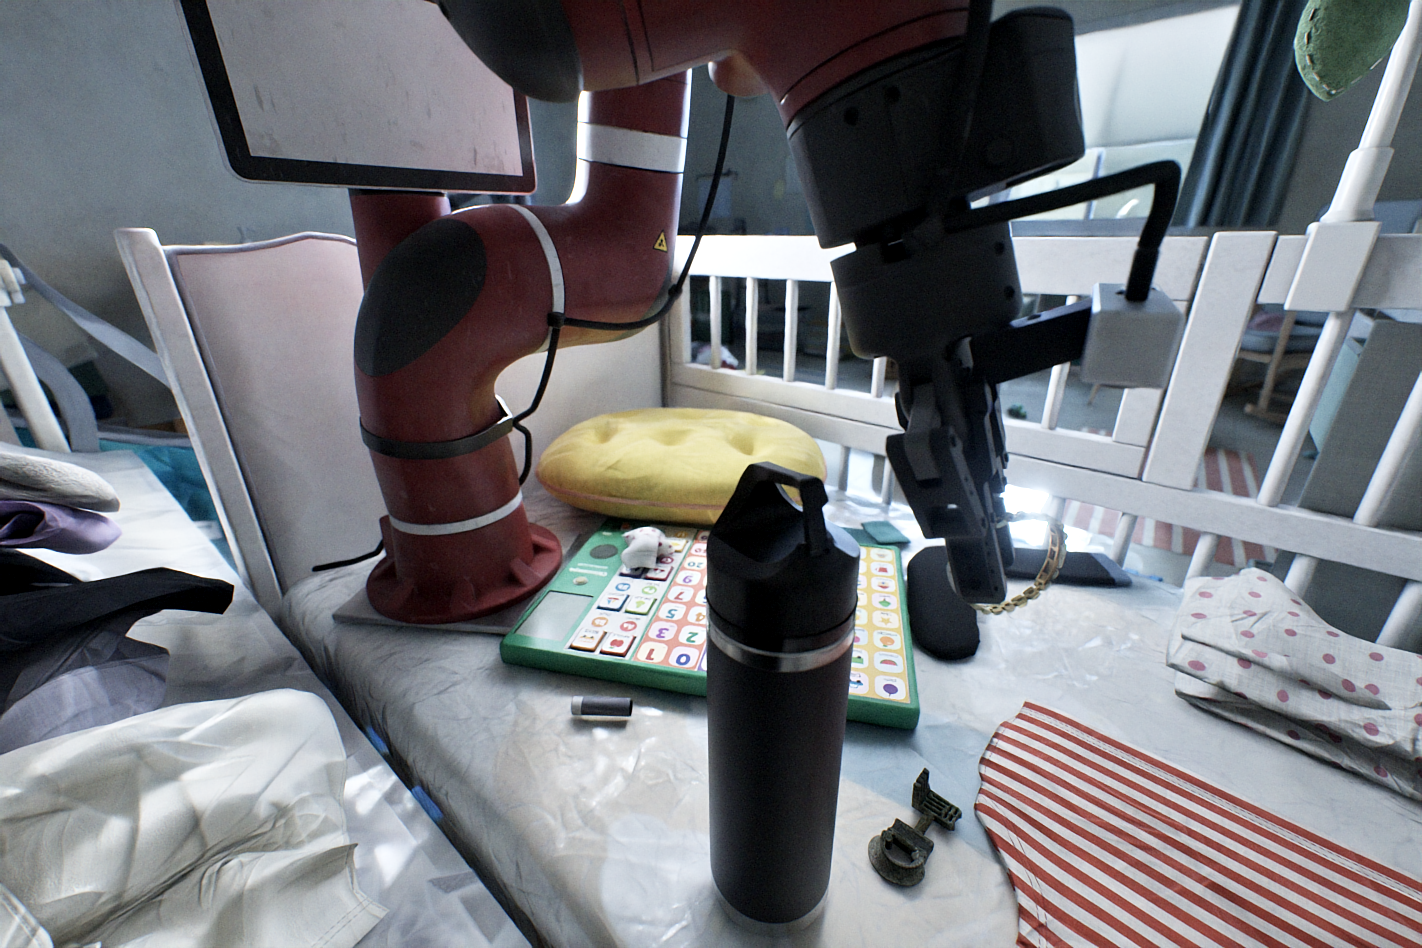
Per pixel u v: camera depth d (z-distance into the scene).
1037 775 0.414
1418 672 0.433
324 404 0.662
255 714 0.378
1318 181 3.249
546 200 5.555
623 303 0.571
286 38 0.422
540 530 0.731
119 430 1.158
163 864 0.300
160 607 0.408
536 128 5.311
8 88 1.741
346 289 0.651
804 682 0.255
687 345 1.048
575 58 0.213
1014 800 0.396
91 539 0.522
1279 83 3.123
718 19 0.218
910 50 0.203
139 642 0.399
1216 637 0.494
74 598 0.370
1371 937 0.320
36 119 1.796
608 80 0.233
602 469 0.736
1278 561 0.616
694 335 5.570
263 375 0.612
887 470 0.856
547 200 5.563
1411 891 0.341
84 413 1.062
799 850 0.297
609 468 0.734
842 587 0.247
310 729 0.388
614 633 0.534
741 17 0.219
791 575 0.237
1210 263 0.563
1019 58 0.192
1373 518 0.548
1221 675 0.473
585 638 0.528
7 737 0.310
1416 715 0.420
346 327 0.660
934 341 0.231
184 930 0.289
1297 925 0.327
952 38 0.205
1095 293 0.236
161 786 0.331
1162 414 0.622
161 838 0.303
